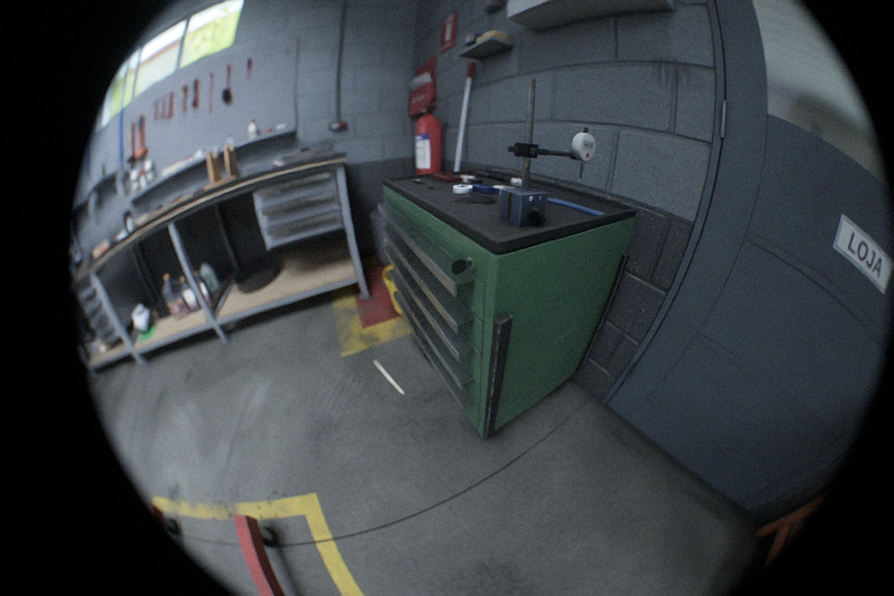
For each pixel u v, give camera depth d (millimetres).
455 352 418
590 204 546
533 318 406
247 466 351
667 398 542
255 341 905
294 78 944
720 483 290
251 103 828
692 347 467
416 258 563
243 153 970
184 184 684
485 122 962
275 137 1087
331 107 1243
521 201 338
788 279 217
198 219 870
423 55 1243
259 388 677
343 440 608
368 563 232
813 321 146
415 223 525
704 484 348
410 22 1170
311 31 808
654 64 344
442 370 604
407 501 462
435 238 441
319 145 1330
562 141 678
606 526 356
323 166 914
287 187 846
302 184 889
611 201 558
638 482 468
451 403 818
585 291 497
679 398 503
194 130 579
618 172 559
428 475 555
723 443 336
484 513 449
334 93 1200
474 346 426
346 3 791
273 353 874
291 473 422
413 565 263
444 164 1385
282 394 697
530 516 434
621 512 387
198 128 599
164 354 487
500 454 639
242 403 573
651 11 253
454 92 1080
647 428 610
